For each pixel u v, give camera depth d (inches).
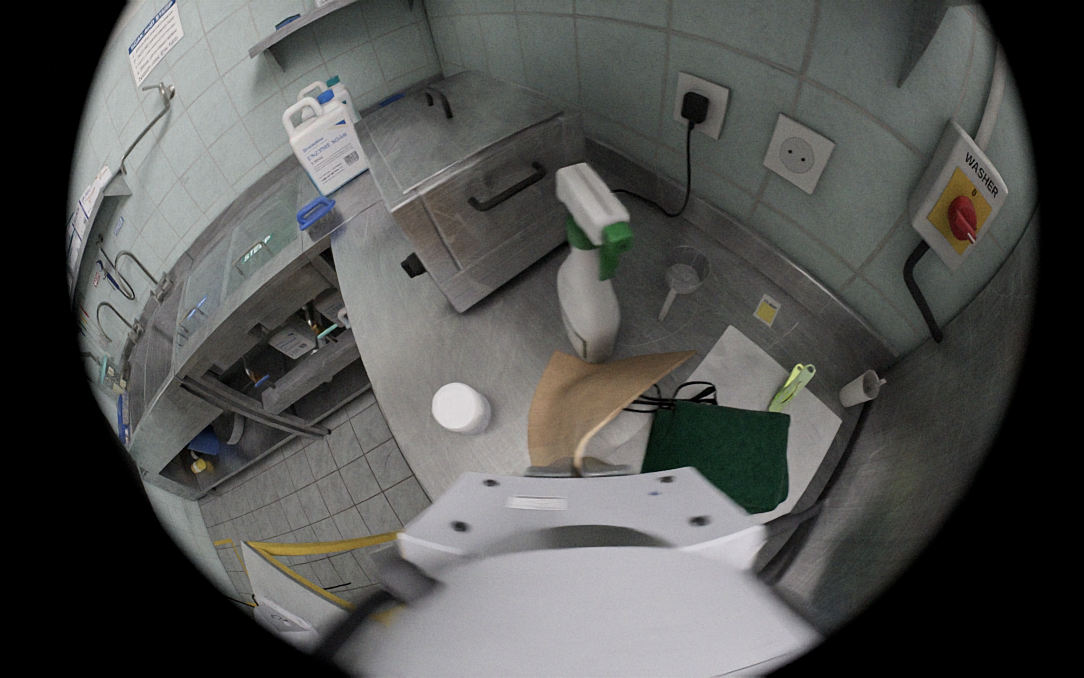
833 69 7.89
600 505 3.47
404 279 19.83
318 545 10.96
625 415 13.06
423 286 19.31
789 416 10.39
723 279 17.40
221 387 19.72
